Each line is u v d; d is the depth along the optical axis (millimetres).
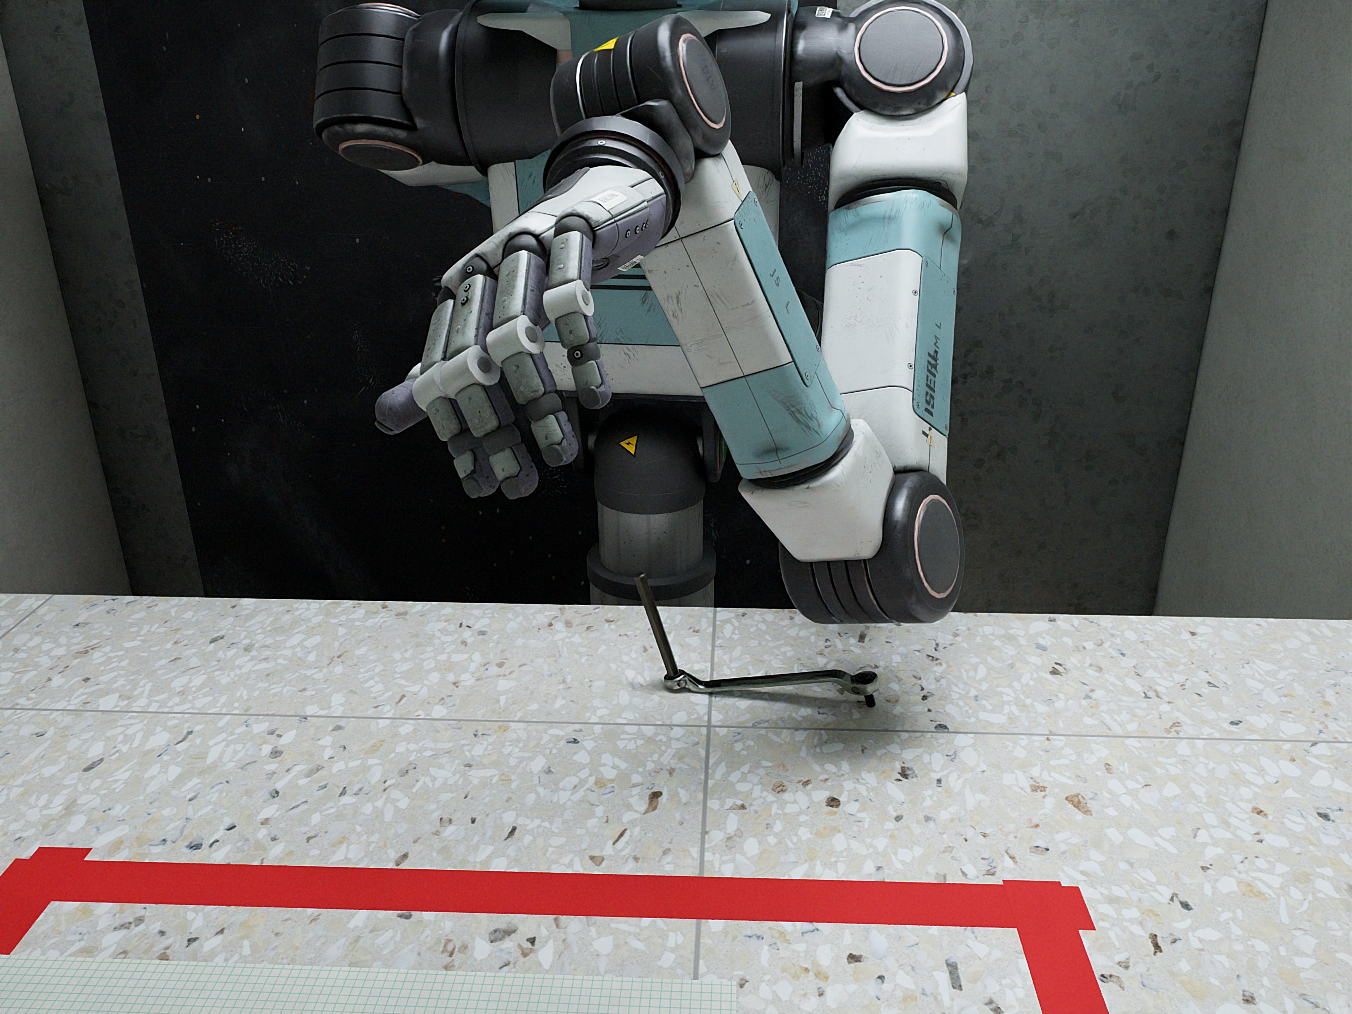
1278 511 1616
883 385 706
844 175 746
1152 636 859
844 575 679
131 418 2084
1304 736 737
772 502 640
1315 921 585
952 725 751
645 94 519
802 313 618
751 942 574
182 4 1313
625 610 903
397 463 1536
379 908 597
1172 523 2024
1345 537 1432
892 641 855
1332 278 1478
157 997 542
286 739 741
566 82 540
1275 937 575
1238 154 1768
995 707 771
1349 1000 537
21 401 1895
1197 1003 536
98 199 1919
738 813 668
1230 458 1783
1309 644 847
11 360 1867
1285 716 759
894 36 746
